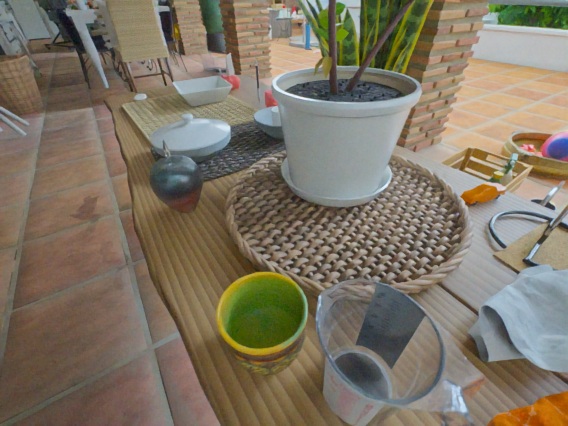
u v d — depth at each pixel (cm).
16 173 173.2
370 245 42.3
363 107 35.0
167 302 37.1
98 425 69.9
